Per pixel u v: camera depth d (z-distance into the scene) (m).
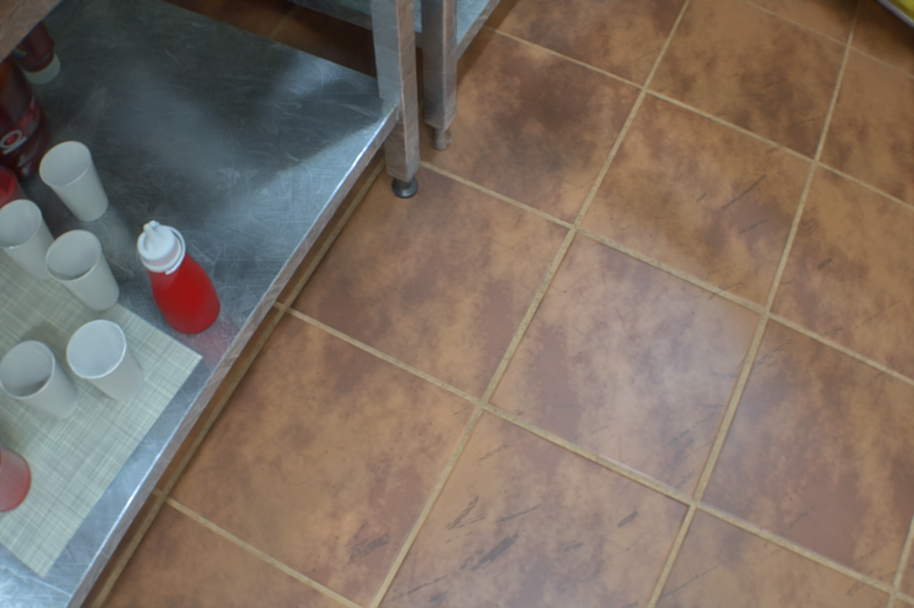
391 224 1.351
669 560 1.109
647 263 1.319
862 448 1.175
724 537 1.121
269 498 1.149
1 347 0.993
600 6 1.579
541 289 1.299
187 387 0.973
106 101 1.174
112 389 0.918
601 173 1.398
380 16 1.022
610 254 1.326
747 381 1.227
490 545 1.121
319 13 1.569
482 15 1.281
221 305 1.022
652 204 1.369
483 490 1.156
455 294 1.294
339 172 1.111
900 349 1.248
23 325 1.007
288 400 1.216
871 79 1.509
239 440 1.188
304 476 1.164
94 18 1.255
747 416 1.202
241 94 1.175
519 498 1.150
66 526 0.892
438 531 1.130
